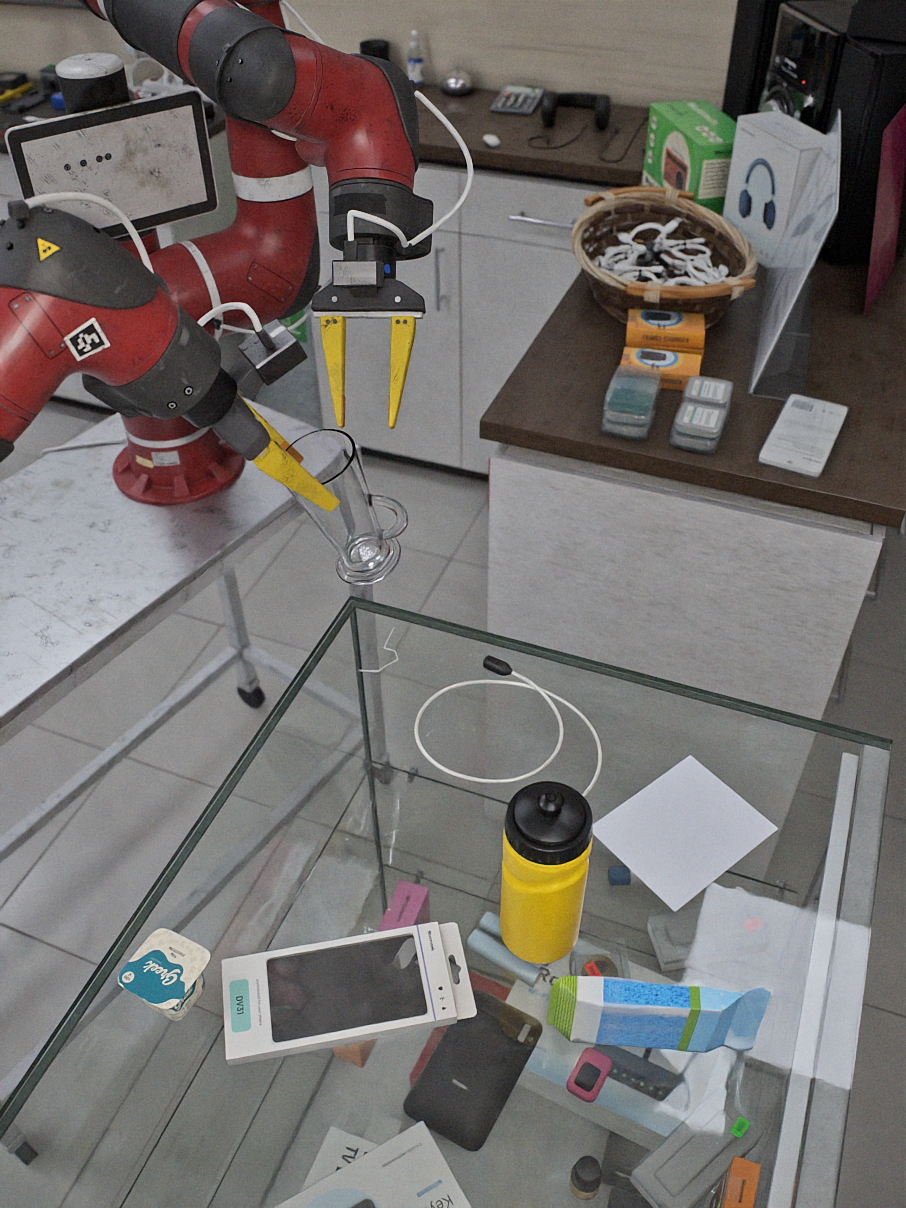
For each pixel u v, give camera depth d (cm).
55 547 151.5
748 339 169.5
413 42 261.1
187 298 134.9
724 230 182.0
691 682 172.1
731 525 148.8
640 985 83.5
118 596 143.5
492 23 256.8
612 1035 86.6
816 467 141.8
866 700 244.1
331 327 101.1
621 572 162.3
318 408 325.5
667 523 152.8
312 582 277.3
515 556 168.5
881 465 143.5
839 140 155.1
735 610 158.6
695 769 109.1
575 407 155.0
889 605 267.9
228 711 244.4
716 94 248.3
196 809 224.0
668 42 244.7
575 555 163.6
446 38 263.4
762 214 185.5
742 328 172.3
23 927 203.5
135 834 219.4
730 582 155.5
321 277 275.4
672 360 159.4
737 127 185.0
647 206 190.1
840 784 108.6
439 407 289.0
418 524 294.7
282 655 257.6
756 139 181.1
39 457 322.2
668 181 205.0
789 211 178.7
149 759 234.2
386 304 100.2
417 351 279.5
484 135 241.5
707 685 171.2
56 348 71.5
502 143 237.4
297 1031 87.9
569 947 92.6
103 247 71.7
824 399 156.0
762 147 180.2
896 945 198.1
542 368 163.4
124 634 140.8
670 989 83.3
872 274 173.0
